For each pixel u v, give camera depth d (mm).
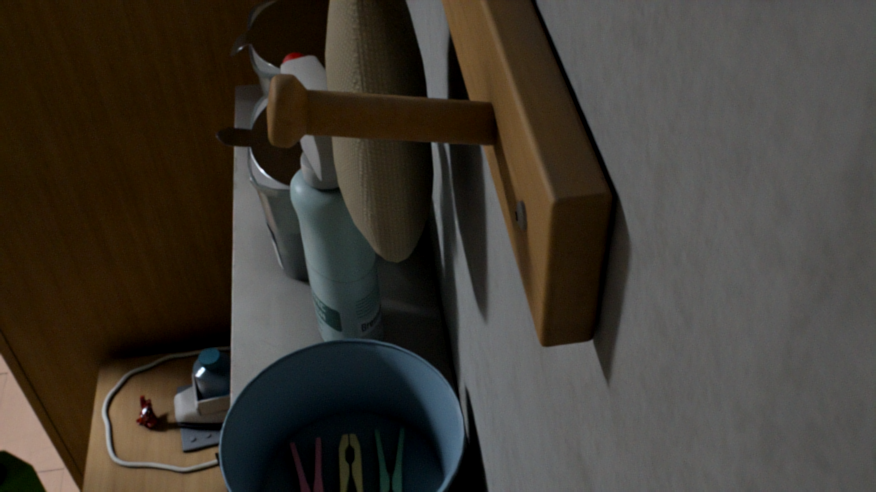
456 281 613
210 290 1307
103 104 1071
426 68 640
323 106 261
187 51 1039
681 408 186
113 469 1218
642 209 195
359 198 461
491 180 403
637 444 221
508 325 406
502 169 270
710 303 163
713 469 171
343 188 482
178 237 1230
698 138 159
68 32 1001
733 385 157
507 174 263
